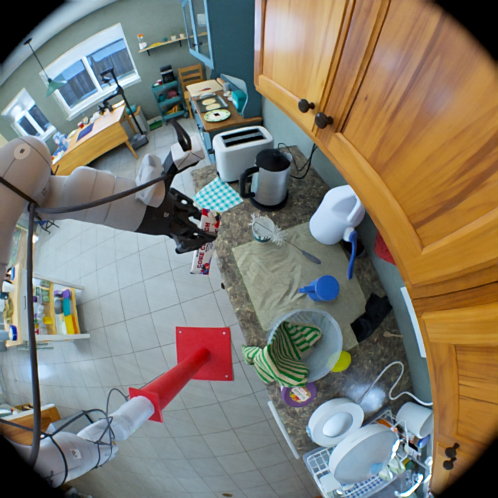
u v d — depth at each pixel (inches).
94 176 5.54
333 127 9.74
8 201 2.06
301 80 9.88
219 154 24.79
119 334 52.79
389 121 5.88
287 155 23.10
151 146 87.45
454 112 2.47
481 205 2.99
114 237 66.65
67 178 5.17
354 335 22.13
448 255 5.15
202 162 80.31
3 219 1.98
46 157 3.22
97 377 44.96
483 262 3.22
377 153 7.76
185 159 6.80
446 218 5.02
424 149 4.85
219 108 44.96
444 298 6.08
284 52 9.07
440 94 2.56
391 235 8.85
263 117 43.31
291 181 31.34
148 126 97.06
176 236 10.30
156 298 58.33
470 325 3.81
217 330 54.74
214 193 30.08
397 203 7.77
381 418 16.18
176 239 10.34
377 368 19.95
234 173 28.66
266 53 10.96
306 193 30.44
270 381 20.05
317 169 32.26
